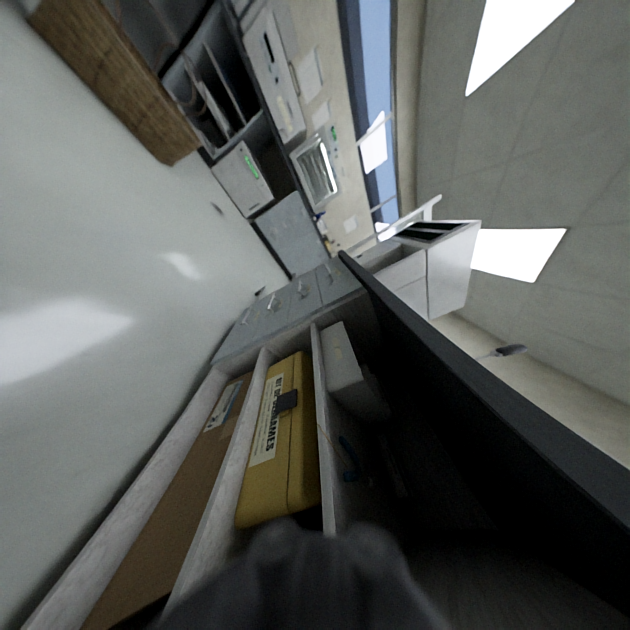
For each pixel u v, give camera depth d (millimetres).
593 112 1236
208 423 504
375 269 727
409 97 2092
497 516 391
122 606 306
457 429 303
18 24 856
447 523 503
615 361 1657
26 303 451
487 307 2405
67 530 389
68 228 574
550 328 1885
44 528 376
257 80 1513
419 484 561
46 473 388
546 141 1389
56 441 403
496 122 1571
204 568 254
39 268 491
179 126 1018
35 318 448
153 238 783
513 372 2170
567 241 1485
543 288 1747
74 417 424
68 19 876
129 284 614
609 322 1549
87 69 931
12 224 504
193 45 1411
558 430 143
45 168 623
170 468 424
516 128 1487
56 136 706
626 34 1138
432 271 597
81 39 892
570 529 166
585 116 1257
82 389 445
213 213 1381
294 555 50
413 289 638
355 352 638
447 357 210
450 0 1679
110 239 642
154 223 829
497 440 185
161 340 611
